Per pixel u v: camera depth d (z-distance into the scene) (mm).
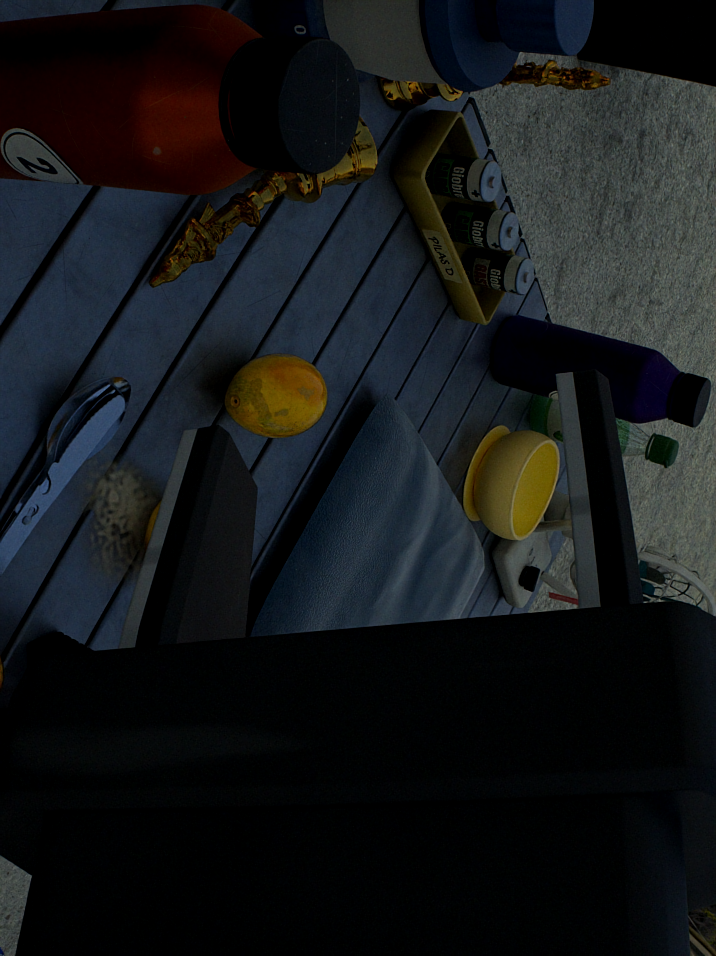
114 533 621
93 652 137
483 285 807
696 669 105
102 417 550
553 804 105
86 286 522
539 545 1144
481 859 105
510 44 473
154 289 562
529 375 905
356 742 115
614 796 103
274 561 774
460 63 479
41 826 135
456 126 691
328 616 816
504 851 104
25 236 478
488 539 1091
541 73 570
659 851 100
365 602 854
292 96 292
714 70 1994
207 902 114
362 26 491
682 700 103
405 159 680
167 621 152
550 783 105
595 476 140
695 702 103
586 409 150
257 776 118
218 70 302
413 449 822
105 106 321
